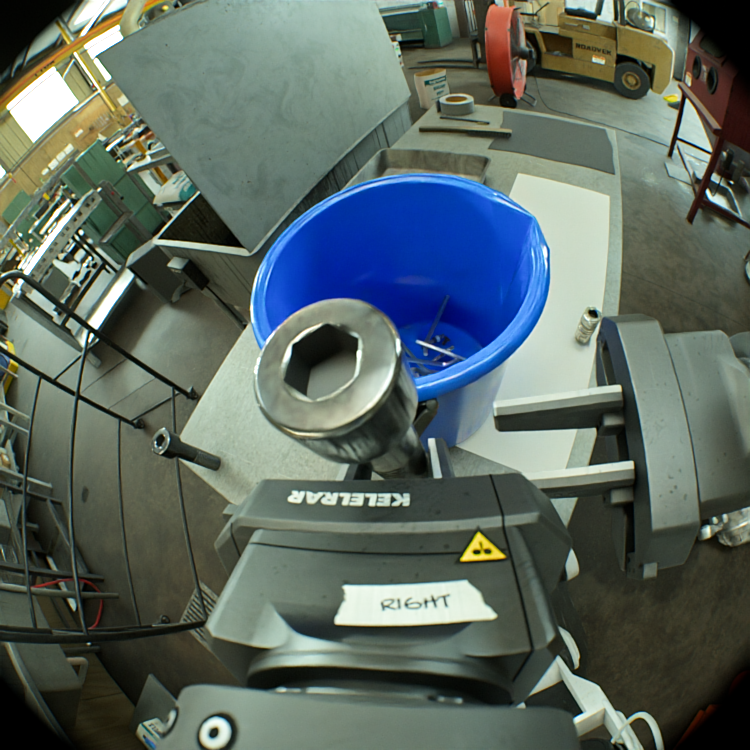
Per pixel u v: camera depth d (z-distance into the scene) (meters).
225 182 0.591
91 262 2.638
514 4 2.098
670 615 0.760
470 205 0.319
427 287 0.478
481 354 0.220
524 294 0.275
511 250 0.315
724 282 1.258
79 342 2.234
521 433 0.442
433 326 0.497
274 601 0.066
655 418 0.100
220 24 0.387
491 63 2.017
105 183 1.912
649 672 0.669
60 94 4.320
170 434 0.427
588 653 0.820
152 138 2.453
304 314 0.091
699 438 0.090
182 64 0.386
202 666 1.105
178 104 0.429
